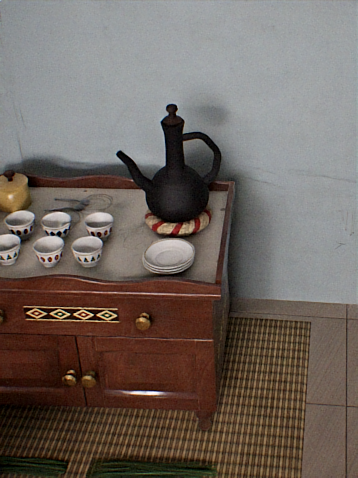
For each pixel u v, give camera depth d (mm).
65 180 1951
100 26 1902
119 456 1820
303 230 2164
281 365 2069
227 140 2037
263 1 1831
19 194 1850
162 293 1613
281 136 2015
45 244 1701
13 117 2060
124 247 1746
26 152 2114
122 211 1869
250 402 1960
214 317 1692
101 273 1667
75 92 2004
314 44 1875
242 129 2015
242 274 2266
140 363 1750
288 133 2009
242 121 2003
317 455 1828
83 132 2065
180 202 1732
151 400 1808
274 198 2118
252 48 1895
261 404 1954
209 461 1808
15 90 2017
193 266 1687
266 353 2107
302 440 1862
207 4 1848
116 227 1812
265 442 1854
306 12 1835
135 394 1802
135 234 1789
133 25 1893
